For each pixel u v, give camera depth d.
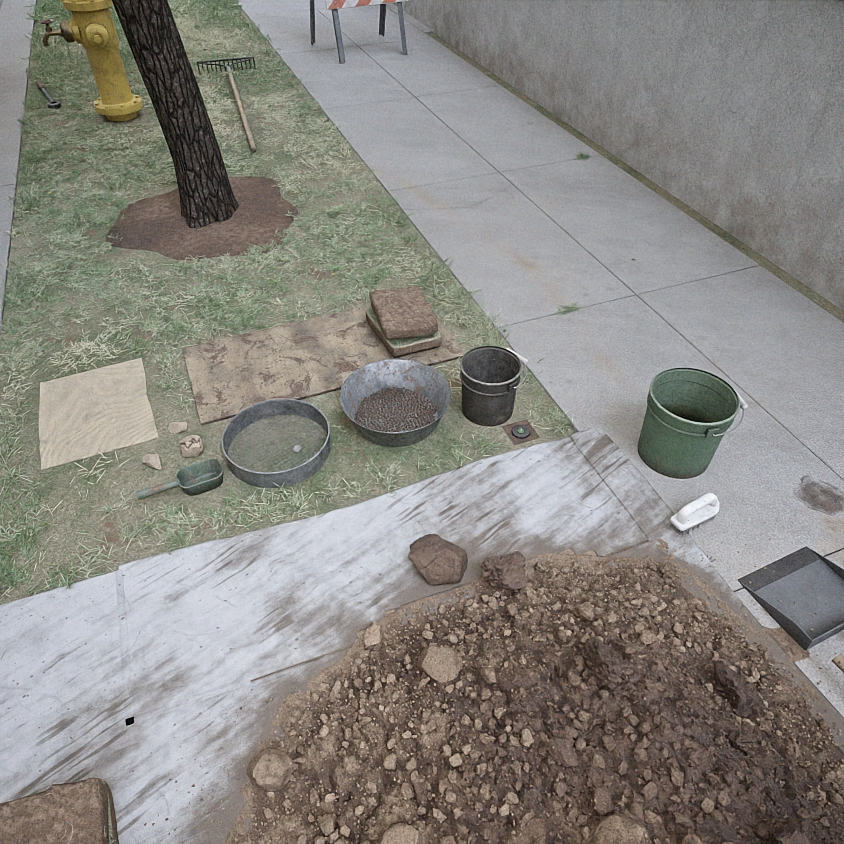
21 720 1.456
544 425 2.121
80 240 2.984
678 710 1.257
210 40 5.272
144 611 1.642
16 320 2.532
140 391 2.244
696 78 2.979
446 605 1.655
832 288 2.607
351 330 2.475
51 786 1.254
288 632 1.608
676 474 1.933
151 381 2.285
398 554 1.767
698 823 1.078
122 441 2.074
